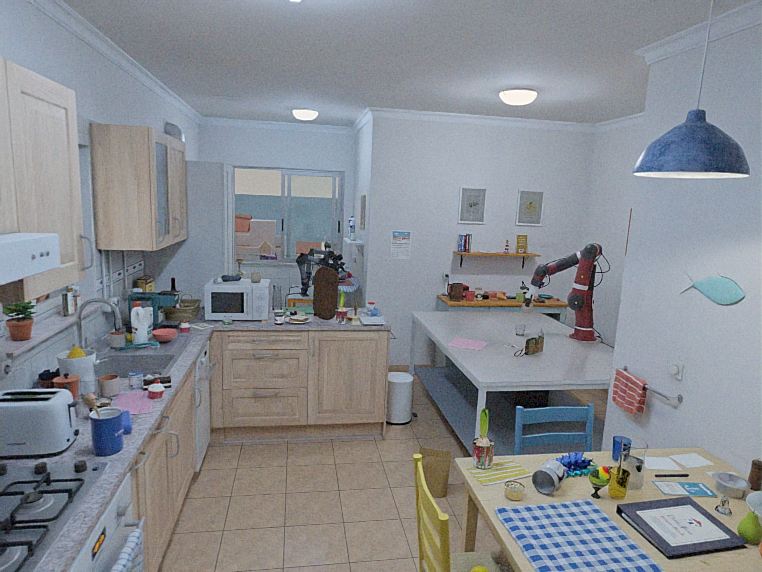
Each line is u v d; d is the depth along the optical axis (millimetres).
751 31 2179
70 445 1826
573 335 4133
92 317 3001
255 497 3143
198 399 3165
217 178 3976
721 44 2333
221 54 3290
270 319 3820
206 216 4013
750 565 1611
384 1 2284
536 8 2287
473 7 2308
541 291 5674
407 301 5435
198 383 3158
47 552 1297
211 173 3962
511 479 2047
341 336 3747
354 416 3877
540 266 4056
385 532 2868
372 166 5120
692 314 2483
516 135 5309
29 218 1628
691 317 2489
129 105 3642
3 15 2073
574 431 3729
